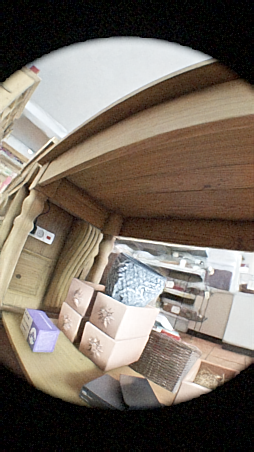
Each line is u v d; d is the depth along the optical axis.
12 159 4.034
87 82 2.142
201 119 0.159
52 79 2.155
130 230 0.794
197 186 0.429
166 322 0.742
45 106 2.821
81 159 0.331
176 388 0.446
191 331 1.625
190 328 1.628
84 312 0.515
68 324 0.517
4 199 0.983
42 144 4.218
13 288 0.661
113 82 2.057
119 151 0.254
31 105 2.746
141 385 0.265
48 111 2.951
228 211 0.477
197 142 0.297
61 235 0.861
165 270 2.541
